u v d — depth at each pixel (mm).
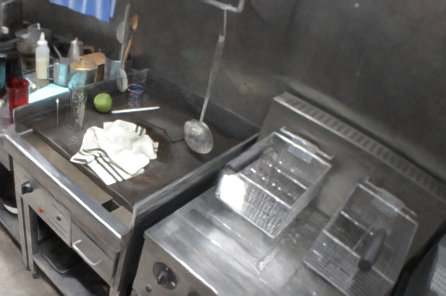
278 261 877
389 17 734
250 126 1243
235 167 644
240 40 1139
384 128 871
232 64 1207
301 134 988
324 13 875
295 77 1041
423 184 749
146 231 939
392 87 807
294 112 978
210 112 1361
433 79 705
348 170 907
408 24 701
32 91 1531
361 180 884
